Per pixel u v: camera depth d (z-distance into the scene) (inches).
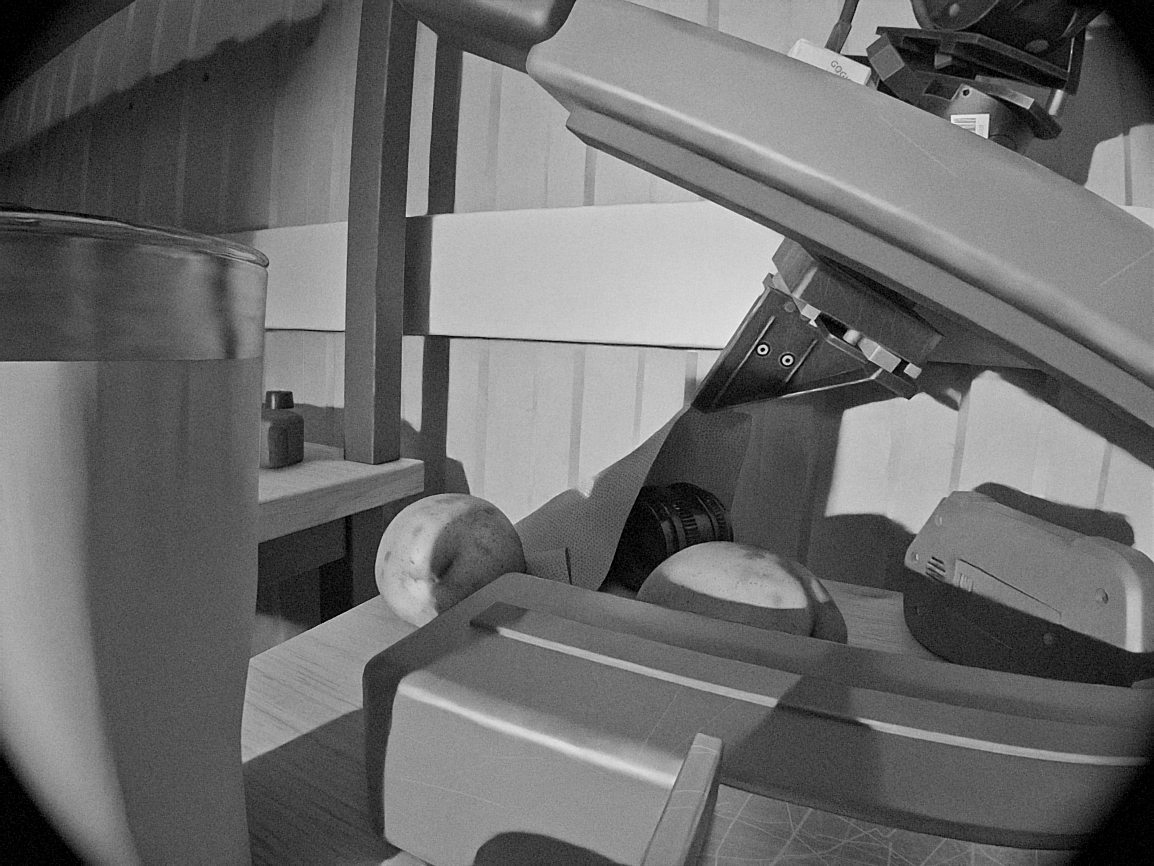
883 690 5.62
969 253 4.15
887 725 4.93
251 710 8.38
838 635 8.39
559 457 20.62
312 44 24.12
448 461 22.60
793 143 4.57
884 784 4.24
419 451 23.43
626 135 5.48
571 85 5.34
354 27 23.08
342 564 18.77
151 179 29.75
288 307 23.79
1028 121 8.83
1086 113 13.34
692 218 16.81
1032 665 8.48
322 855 5.91
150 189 29.84
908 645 11.62
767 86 4.60
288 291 23.72
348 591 18.78
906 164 4.24
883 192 4.33
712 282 16.75
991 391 15.28
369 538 19.29
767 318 12.16
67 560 3.23
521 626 6.58
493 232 19.52
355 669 9.85
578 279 18.43
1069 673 7.72
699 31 4.79
